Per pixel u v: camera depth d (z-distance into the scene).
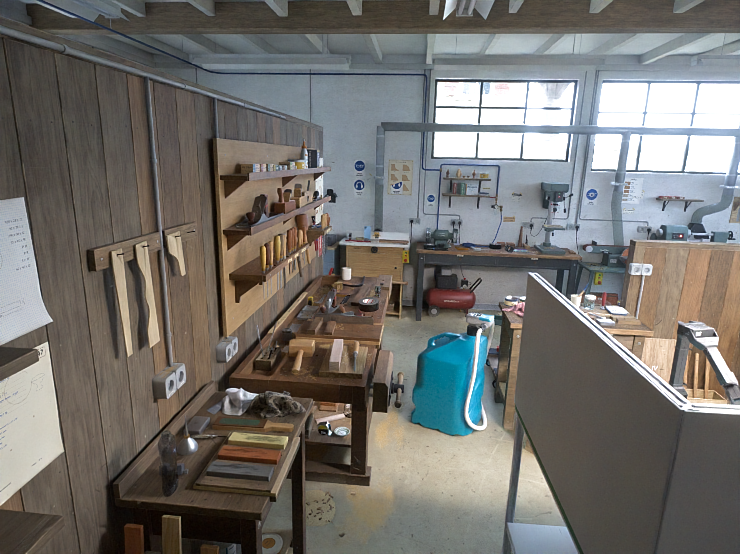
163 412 1.708
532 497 2.684
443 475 2.854
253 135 2.486
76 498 1.276
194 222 1.829
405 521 2.484
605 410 1.181
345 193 5.904
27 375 1.092
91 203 1.279
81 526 1.302
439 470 2.899
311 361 2.339
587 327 1.313
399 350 4.707
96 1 2.866
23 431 1.088
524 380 1.927
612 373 1.151
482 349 3.226
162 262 1.621
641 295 3.502
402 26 3.627
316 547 2.305
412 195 5.823
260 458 1.551
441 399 3.242
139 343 1.537
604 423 1.183
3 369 0.710
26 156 1.061
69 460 1.243
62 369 1.202
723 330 3.517
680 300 3.498
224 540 1.456
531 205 5.701
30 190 1.076
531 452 3.084
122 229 1.419
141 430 1.573
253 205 2.318
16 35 0.998
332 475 2.747
